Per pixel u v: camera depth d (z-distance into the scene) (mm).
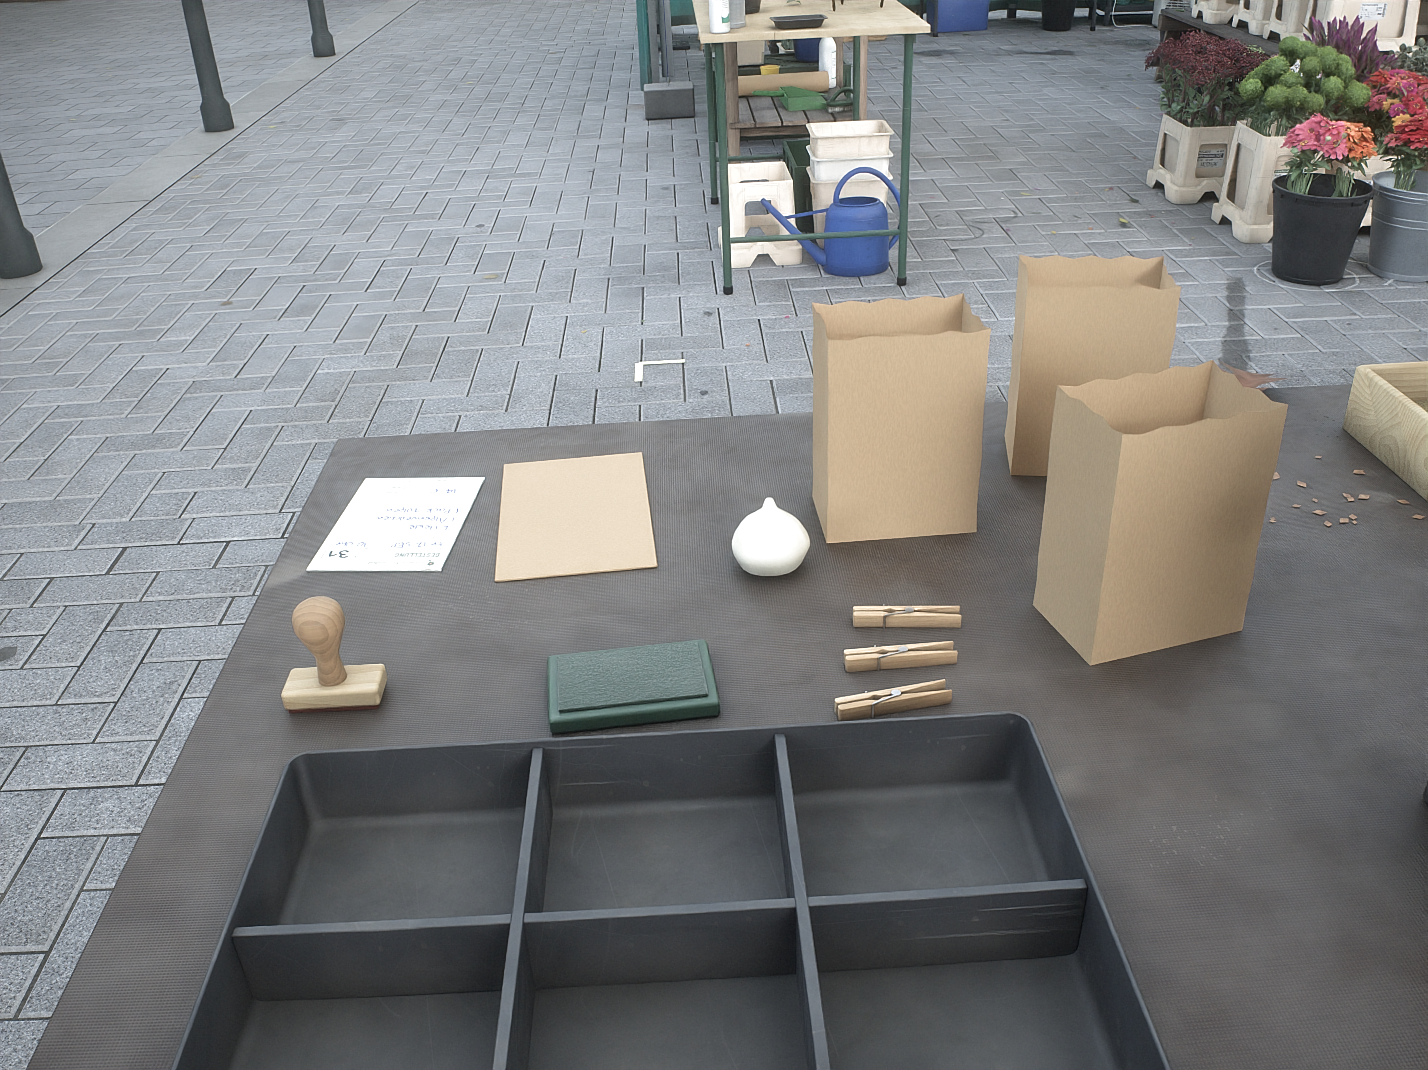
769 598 873
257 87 7276
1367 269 3669
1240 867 634
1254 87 3766
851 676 791
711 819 678
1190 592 784
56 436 3029
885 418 887
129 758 1939
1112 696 761
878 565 905
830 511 921
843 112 4715
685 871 645
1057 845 611
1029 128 5425
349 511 1007
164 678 2121
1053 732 734
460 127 5948
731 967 580
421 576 919
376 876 651
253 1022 570
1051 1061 536
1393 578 859
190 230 4602
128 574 2433
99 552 2517
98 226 4728
